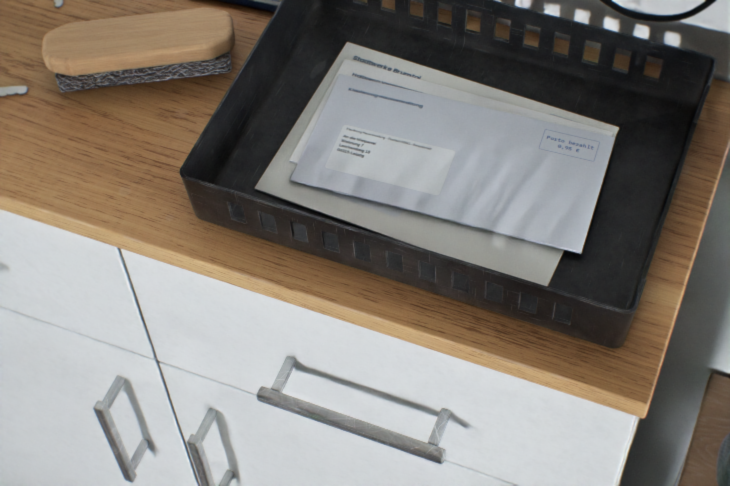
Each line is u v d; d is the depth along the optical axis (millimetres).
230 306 975
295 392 1053
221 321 1002
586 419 904
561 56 1006
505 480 1033
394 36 1044
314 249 917
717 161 964
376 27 1050
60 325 1129
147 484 1380
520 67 1020
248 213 910
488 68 1020
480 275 858
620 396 855
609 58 989
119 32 1009
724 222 1148
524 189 942
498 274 848
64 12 1078
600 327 854
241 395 1099
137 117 1009
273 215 898
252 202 894
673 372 1373
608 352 874
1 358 1248
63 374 1219
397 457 1077
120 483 1412
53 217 962
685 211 939
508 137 971
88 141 997
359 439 1078
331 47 1039
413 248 863
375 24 1052
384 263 895
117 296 1038
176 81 1029
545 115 985
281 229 911
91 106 1017
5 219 1005
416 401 982
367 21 1054
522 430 954
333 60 1031
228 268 925
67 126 1006
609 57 988
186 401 1156
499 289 901
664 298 897
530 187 943
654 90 996
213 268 929
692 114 985
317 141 975
